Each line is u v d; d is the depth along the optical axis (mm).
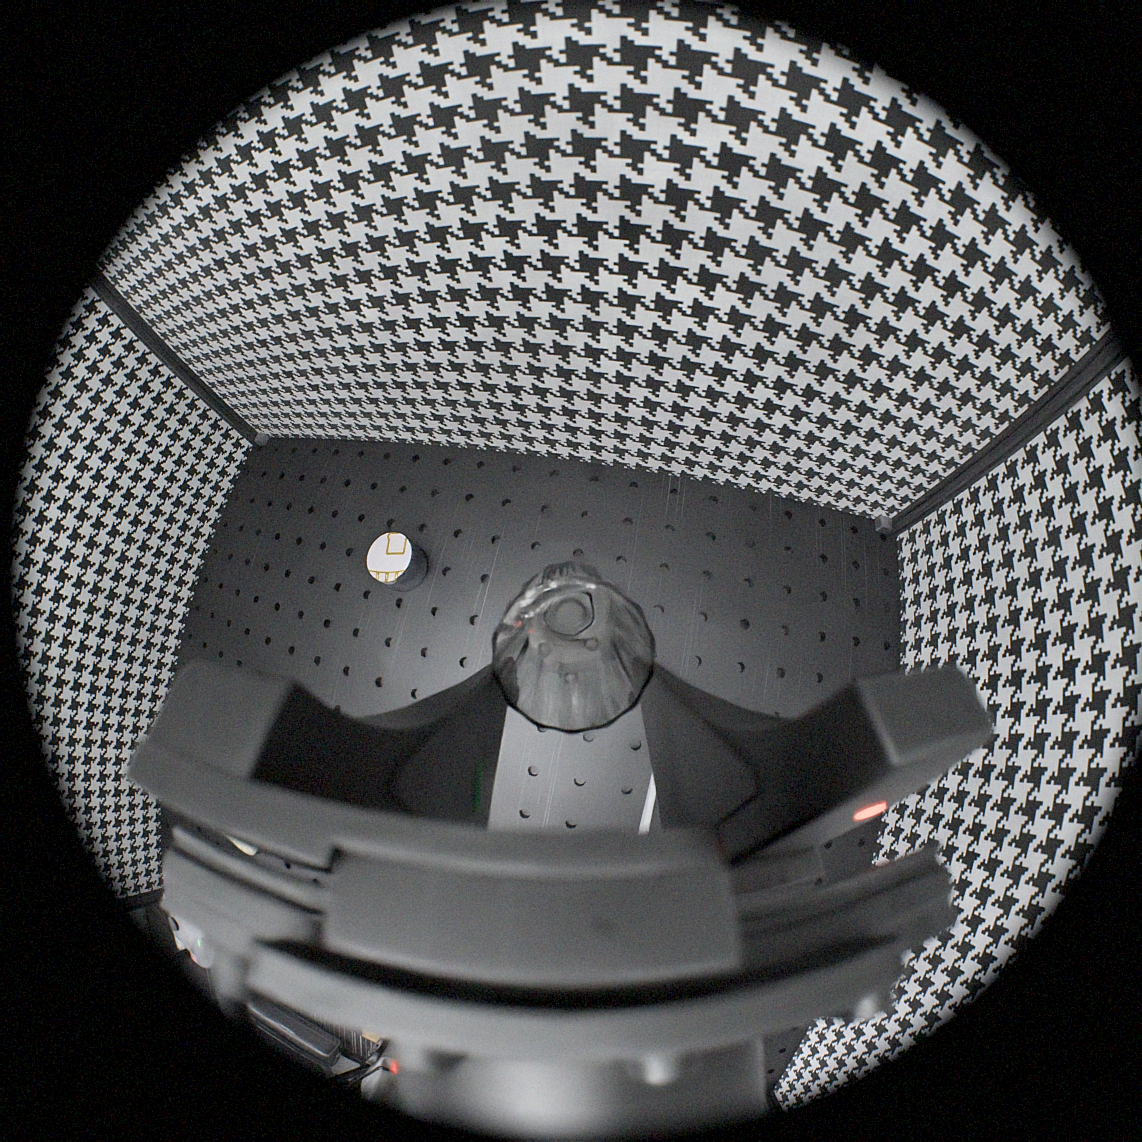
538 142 157
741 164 150
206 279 234
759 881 57
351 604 469
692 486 504
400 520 504
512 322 313
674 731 97
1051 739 168
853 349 256
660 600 460
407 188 187
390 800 51
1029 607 226
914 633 403
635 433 441
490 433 492
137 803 315
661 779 110
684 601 458
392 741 54
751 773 56
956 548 345
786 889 344
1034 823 152
